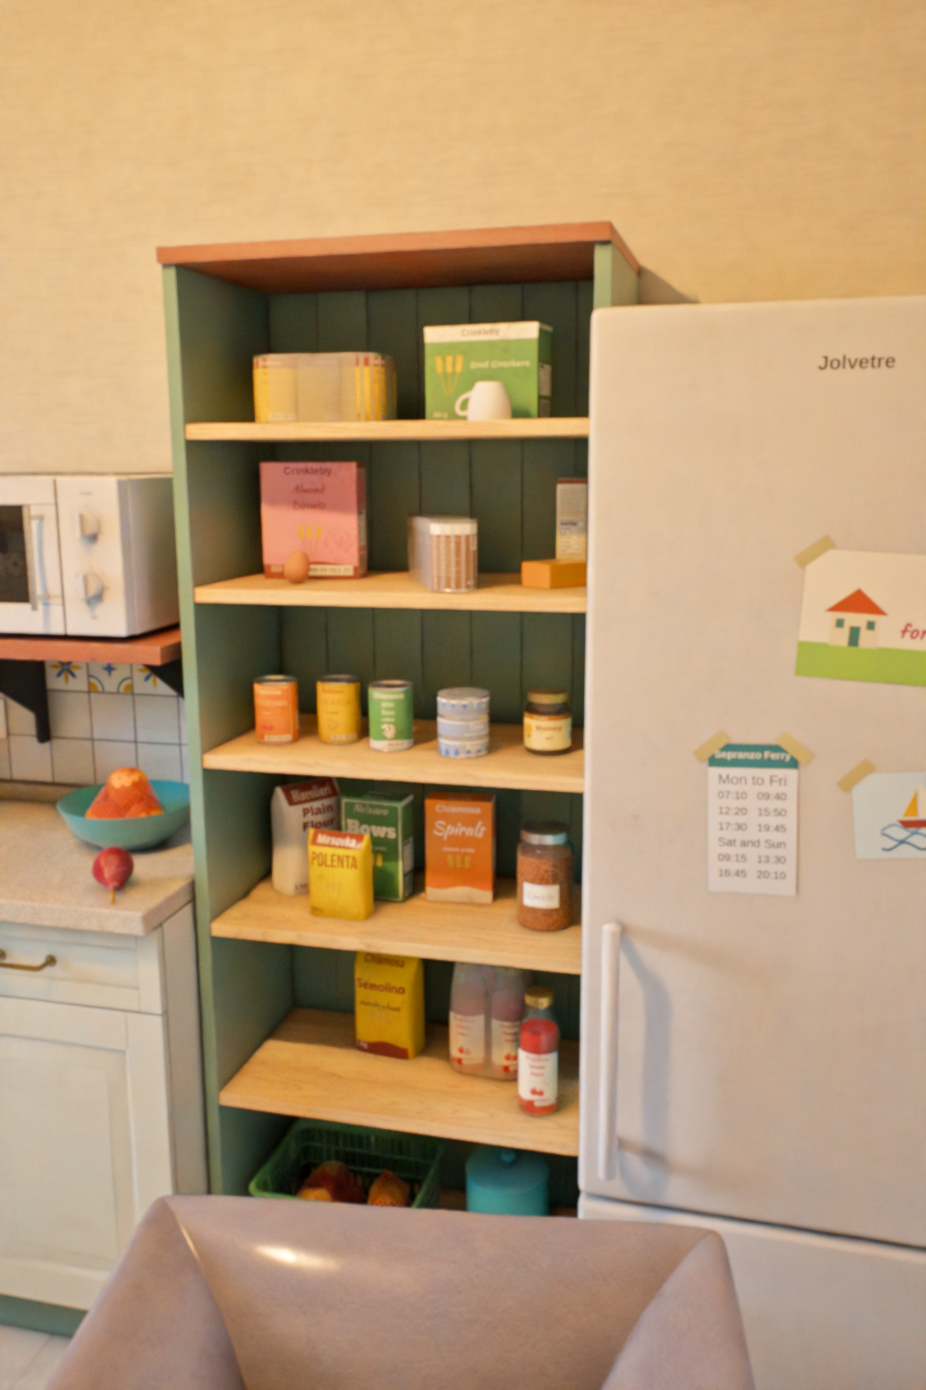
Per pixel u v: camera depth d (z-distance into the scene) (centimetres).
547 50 193.8
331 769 189.5
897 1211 146.6
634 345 134.9
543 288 199.8
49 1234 207.0
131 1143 199.5
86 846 216.9
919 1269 147.4
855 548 133.0
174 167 213.8
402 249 168.7
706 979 147.2
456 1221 137.0
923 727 134.8
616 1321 128.7
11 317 227.9
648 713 142.7
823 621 135.3
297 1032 228.7
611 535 139.7
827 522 133.2
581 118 194.5
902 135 183.0
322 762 189.8
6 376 230.6
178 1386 119.5
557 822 199.7
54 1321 218.3
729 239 192.2
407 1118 198.7
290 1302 131.4
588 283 197.8
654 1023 150.2
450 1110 201.0
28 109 218.9
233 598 188.2
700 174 191.4
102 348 224.3
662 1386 115.3
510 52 195.4
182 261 177.6
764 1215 151.3
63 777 244.1
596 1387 126.4
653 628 140.5
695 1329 120.6
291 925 199.7
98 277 221.7
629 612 140.9
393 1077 211.8
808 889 141.8
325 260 176.6
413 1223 136.9
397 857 207.7
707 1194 152.8
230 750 197.8
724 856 143.5
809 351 130.3
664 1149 153.1
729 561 136.8
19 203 222.9
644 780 144.4
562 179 197.0
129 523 189.1
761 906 143.7
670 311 133.3
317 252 171.9
